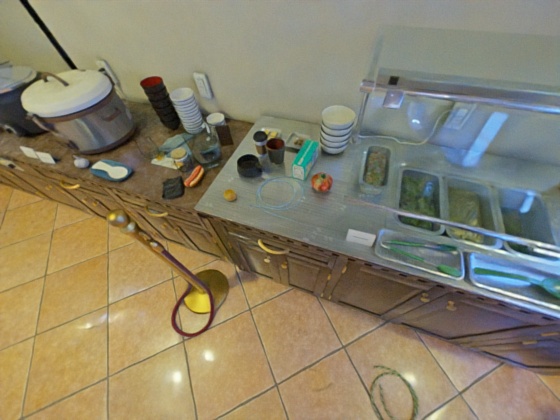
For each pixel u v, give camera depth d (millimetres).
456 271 663
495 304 739
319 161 1010
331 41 863
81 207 1758
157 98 1119
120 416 1197
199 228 1212
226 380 1267
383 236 780
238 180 963
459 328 1027
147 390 1256
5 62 1386
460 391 1199
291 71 1003
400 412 1160
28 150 1178
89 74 1089
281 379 1259
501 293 659
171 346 1376
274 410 1185
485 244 783
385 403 1182
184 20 986
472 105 854
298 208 866
